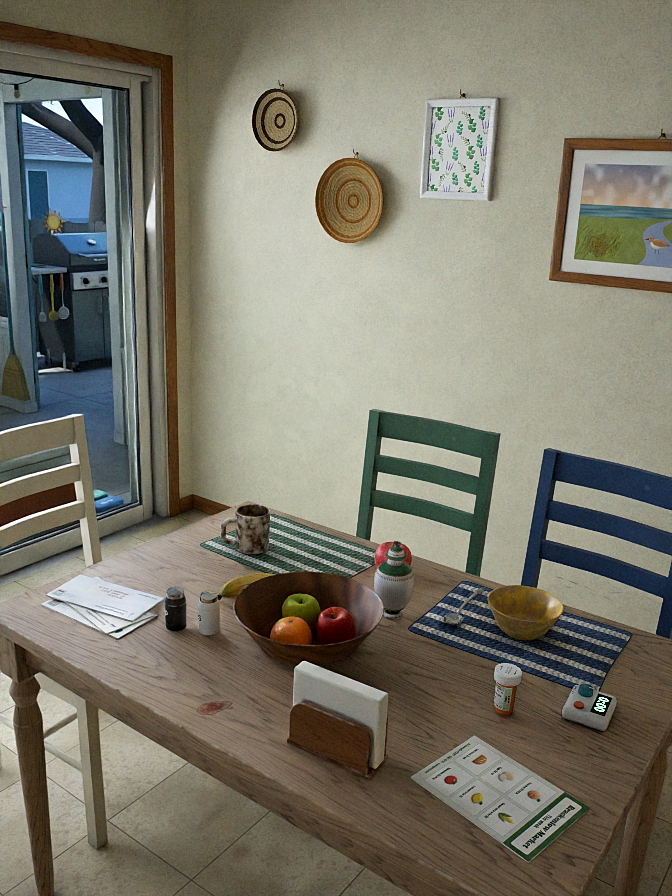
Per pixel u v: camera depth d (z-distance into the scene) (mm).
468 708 1342
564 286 2711
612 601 2864
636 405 2658
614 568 2031
